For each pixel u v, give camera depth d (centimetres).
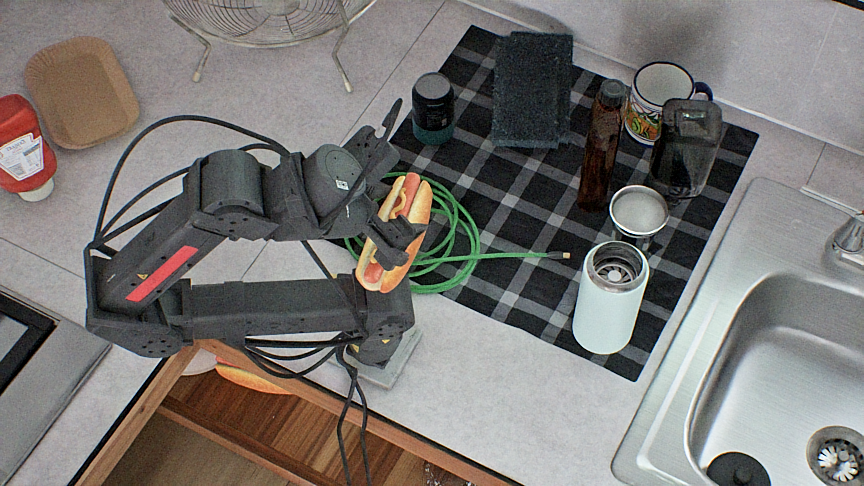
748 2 153.9
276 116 169.3
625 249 139.2
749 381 160.2
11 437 142.1
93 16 179.6
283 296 135.4
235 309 133.3
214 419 193.5
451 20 179.0
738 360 161.2
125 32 177.8
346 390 146.3
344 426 192.8
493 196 161.7
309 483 188.2
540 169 164.0
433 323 151.3
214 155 115.3
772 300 158.7
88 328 126.8
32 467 141.1
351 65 174.3
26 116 149.2
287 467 189.0
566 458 141.5
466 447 142.3
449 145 166.3
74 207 161.0
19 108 149.2
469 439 142.8
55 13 179.9
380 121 168.7
